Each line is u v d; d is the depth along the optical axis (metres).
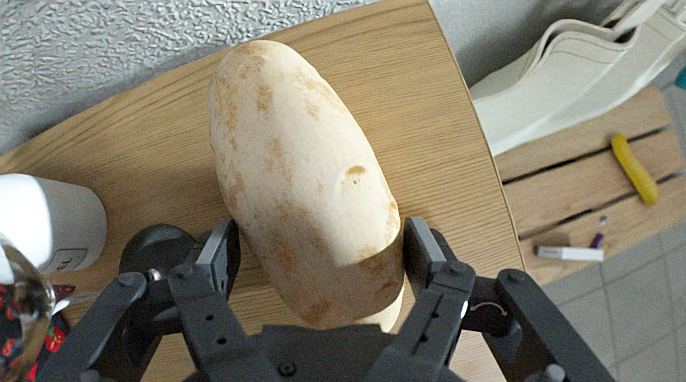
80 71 0.189
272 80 0.133
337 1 0.208
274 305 0.181
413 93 0.185
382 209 0.134
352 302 0.130
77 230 0.166
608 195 0.629
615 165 0.633
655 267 0.996
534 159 0.654
